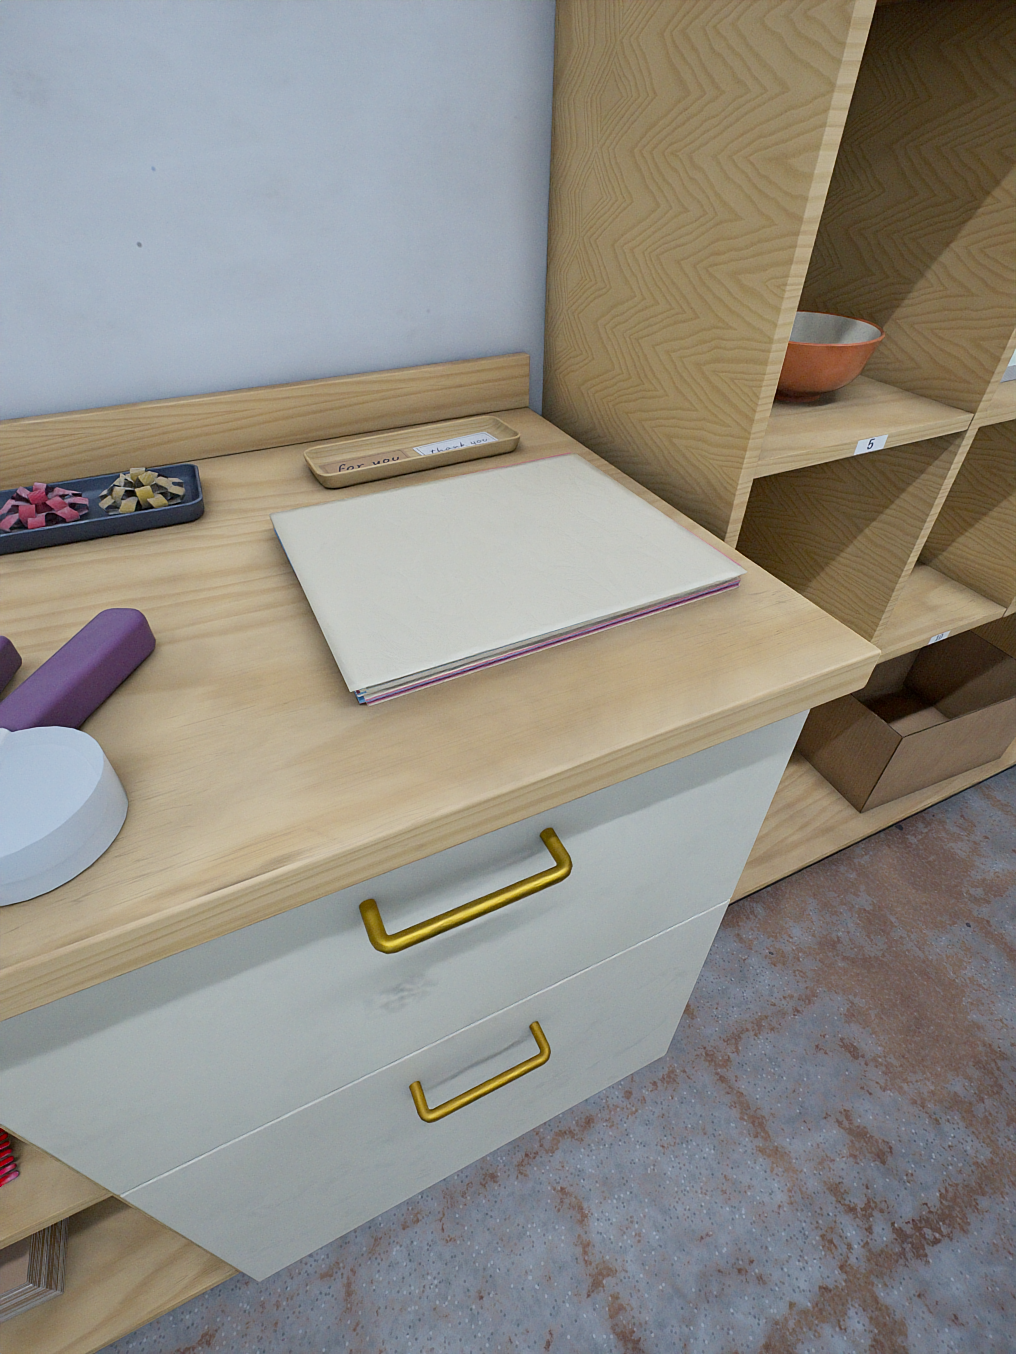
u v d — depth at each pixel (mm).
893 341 689
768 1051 1075
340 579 472
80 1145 436
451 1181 944
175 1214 567
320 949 419
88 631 400
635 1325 832
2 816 293
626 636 450
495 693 406
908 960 1191
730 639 448
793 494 865
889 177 648
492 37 594
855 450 594
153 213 567
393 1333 826
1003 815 1437
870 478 757
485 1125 801
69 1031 362
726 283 507
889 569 767
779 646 442
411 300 695
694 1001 1136
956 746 1300
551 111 647
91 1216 823
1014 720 1333
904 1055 1070
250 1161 568
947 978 1166
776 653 436
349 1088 566
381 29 559
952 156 594
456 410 769
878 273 684
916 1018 1114
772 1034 1095
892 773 1260
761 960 1191
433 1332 827
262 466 670
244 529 568
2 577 509
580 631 443
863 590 808
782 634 452
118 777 346
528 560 492
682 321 562
